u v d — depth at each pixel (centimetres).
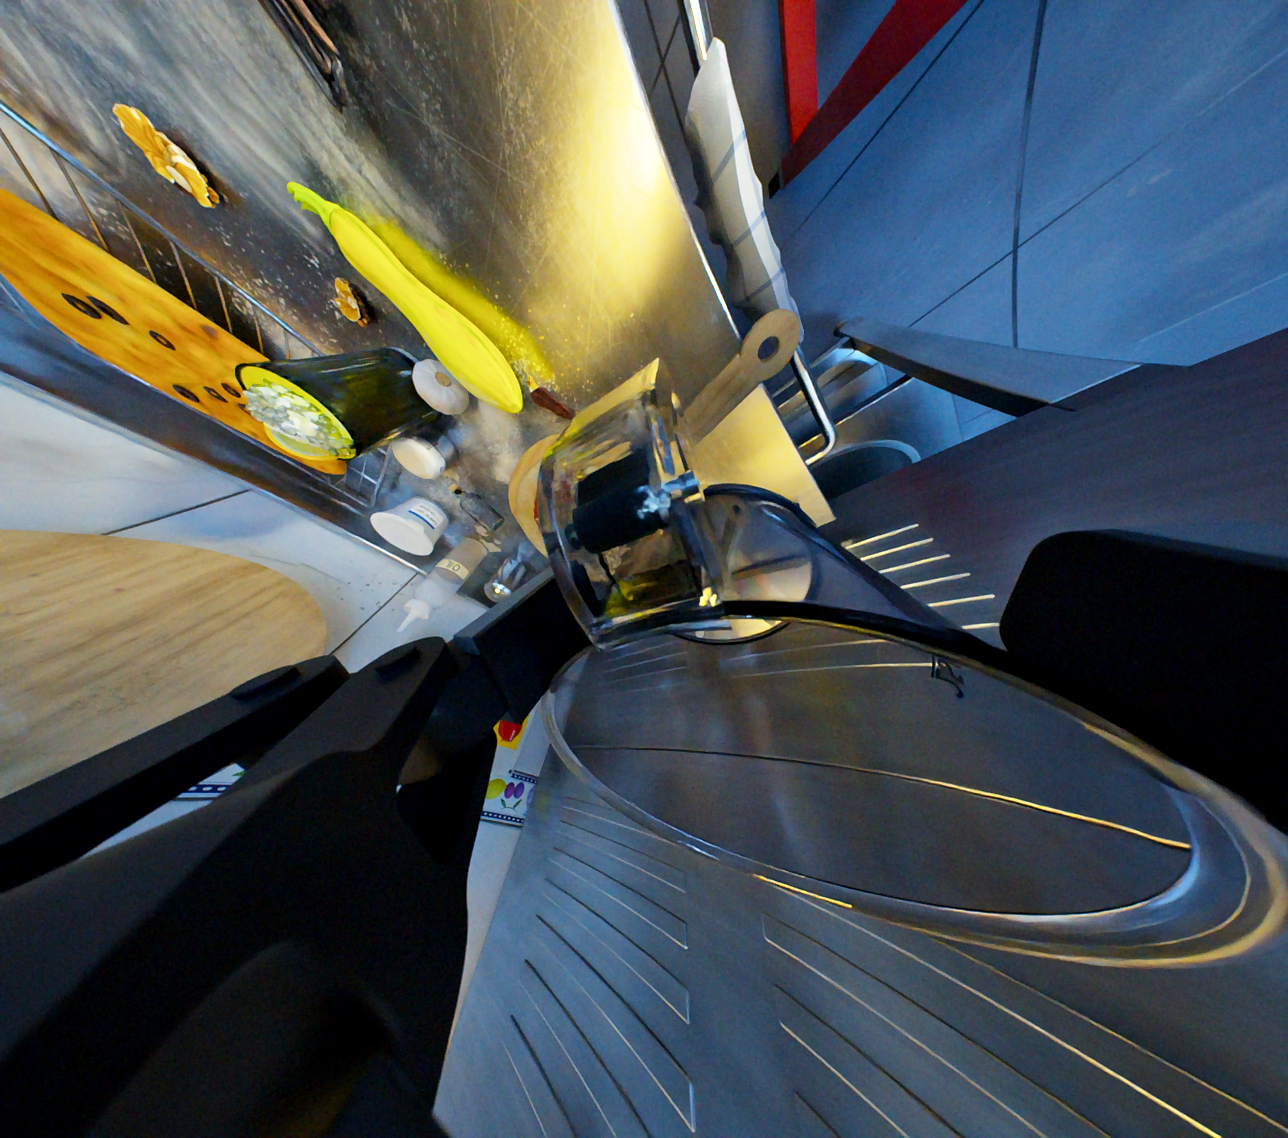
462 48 23.1
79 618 37.1
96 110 31.0
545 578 6.5
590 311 29.5
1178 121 70.5
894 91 68.6
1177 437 29.2
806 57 56.5
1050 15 65.2
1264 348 30.3
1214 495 26.2
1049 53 66.8
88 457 45.1
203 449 48.5
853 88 39.9
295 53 25.5
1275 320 85.4
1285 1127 17.1
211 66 27.2
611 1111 28.6
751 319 40.8
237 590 43.0
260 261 34.4
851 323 81.4
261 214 31.8
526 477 43.4
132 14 27.2
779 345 27.7
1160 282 81.5
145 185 33.2
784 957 25.2
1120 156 72.2
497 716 5.1
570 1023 33.2
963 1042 20.2
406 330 34.8
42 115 32.4
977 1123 19.7
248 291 36.7
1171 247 78.7
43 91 31.4
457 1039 42.2
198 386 41.3
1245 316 85.0
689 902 30.5
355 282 33.0
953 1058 20.2
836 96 43.4
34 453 43.4
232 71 27.0
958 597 29.5
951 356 50.8
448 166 26.1
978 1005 20.5
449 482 50.6
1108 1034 18.7
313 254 32.5
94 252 34.0
